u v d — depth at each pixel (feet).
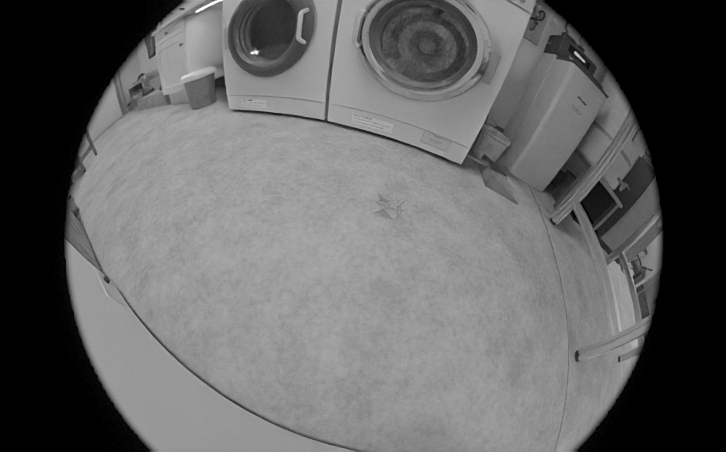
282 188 2.004
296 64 2.184
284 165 2.223
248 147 2.366
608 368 1.124
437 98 2.057
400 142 2.986
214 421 0.475
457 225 2.127
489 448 0.832
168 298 1.135
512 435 0.877
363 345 1.303
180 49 1.956
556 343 1.434
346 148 2.614
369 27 1.514
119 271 1.044
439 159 2.911
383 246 1.801
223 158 2.176
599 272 1.397
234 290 1.339
